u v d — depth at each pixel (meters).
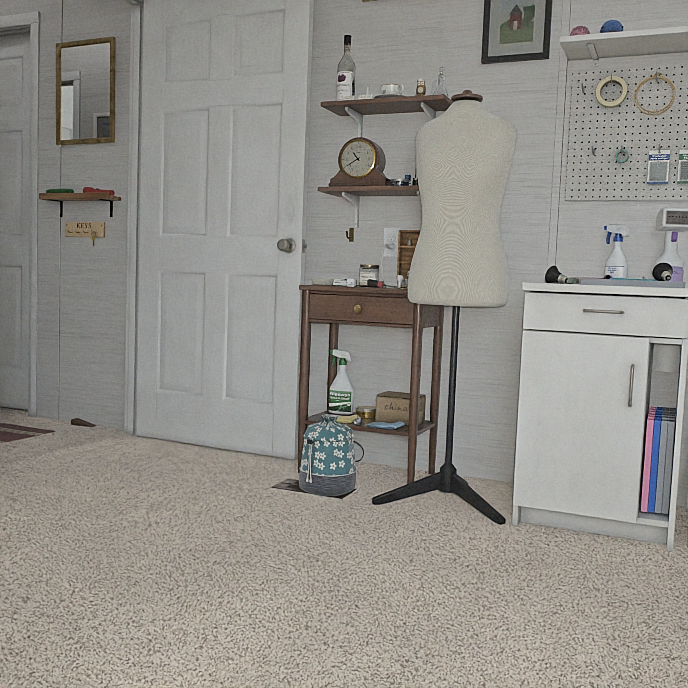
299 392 3.094
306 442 2.826
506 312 3.074
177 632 1.707
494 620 1.827
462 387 3.163
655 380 2.869
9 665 1.530
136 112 3.591
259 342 3.345
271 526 2.436
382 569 2.126
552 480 2.469
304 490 2.825
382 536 2.385
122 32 3.727
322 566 2.121
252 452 3.391
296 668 1.561
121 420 3.869
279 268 3.279
